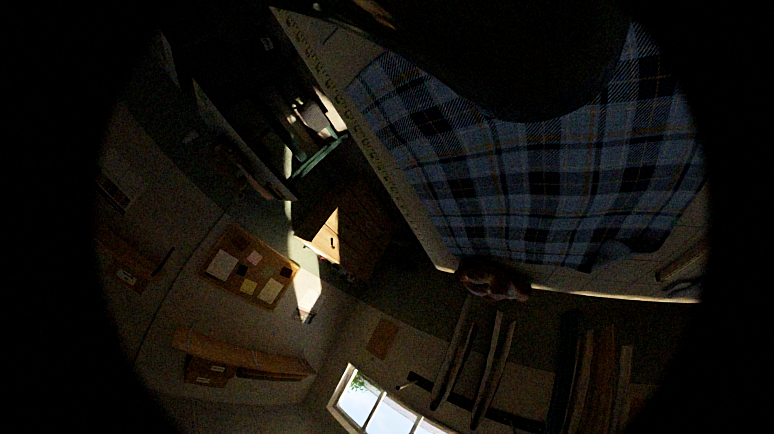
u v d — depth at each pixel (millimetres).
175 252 695
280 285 1425
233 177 872
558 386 665
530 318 1279
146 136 445
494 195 218
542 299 1329
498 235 280
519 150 153
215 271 942
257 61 750
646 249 116
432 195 277
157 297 537
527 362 1036
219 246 982
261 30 708
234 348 942
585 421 420
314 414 1290
